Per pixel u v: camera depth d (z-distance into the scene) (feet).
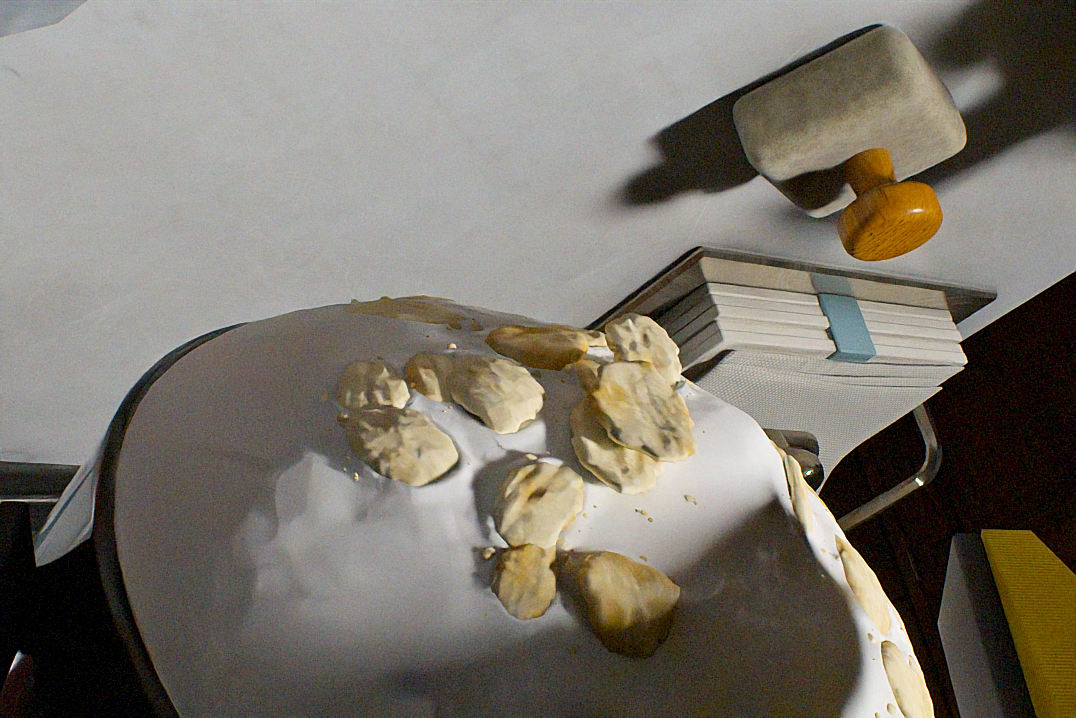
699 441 0.450
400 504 0.411
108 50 1.437
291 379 0.443
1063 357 6.912
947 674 7.154
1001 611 0.413
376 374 0.441
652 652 0.404
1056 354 6.934
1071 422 6.867
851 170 1.742
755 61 1.704
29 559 0.442
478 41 1.560
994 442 7.094
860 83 1.684
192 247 1.734
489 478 0.421
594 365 0.466
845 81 1.691
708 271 2.043
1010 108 1.918
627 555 0.418
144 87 1.492
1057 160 2.057
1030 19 1.766
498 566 0.403
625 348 0.469
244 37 1.469
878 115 1.686
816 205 1.813
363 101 1.594
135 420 0.448
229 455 0.423
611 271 2.011
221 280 1.804
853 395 2.223
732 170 1.879
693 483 0.443
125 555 0.411
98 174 1.585
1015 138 1.982
